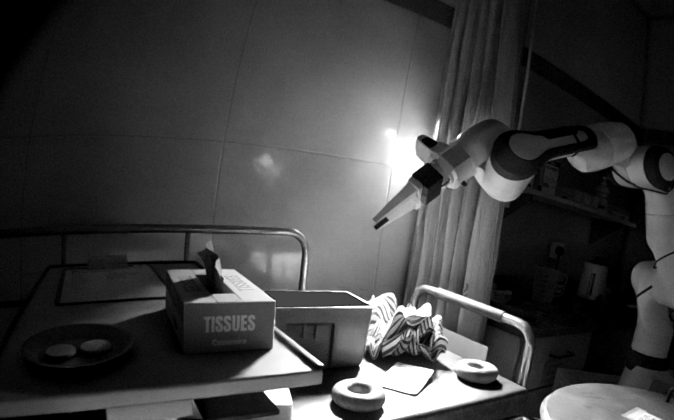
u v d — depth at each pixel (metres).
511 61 1.213
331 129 1.313
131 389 0.359
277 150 1.223
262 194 1.240
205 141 1.069
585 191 2.313
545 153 0.800
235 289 0.544
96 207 0.916
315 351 0.960
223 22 0.956
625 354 2.239
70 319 0.485
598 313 2.014
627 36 2.223
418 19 1.353
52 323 0.456
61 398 0.308
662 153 0.902
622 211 2.291
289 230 1.182
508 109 1.255
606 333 2.320
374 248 1.566
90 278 0.692
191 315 0.457
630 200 2.692
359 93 1.327
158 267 0.893
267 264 1.323
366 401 0.801
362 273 1.565
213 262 0.536
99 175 0.894
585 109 2.119
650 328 1.122
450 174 0.867
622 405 0.809
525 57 1.737
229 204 1.182
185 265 0.955
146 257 1.061
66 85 0.730
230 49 1.007
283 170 1.258
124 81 0.843
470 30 1.270
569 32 1.878
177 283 0.528
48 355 0.352
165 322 0.554
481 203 1.319
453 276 1.411
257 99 1.123
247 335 0.509
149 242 1.054
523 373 1.123
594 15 1.966
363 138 1.397
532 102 1.850
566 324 1.636
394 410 0.848
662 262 1.057
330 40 1.191
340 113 1.312
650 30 2.353
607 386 0.931
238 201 1.198
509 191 0.879
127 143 0.919
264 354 0.513
